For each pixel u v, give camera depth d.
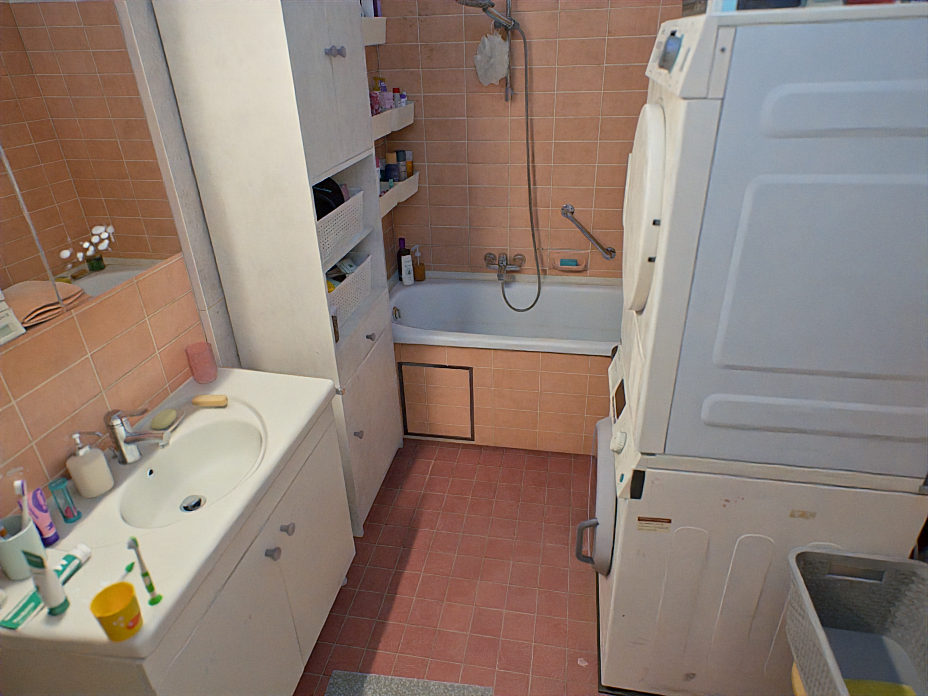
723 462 1.252
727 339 1.120
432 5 2.516
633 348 1.412
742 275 1.058
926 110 0.895
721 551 1.366
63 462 1.320
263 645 1.408
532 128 2.672
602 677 1.659
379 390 2.325
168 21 1.473
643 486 1.320
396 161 2.585
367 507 2.269
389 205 2.457
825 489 1.237
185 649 1.109
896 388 1.108
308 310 1.795
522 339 2.429
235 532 1.236
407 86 2.686
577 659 1.771
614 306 2.902
